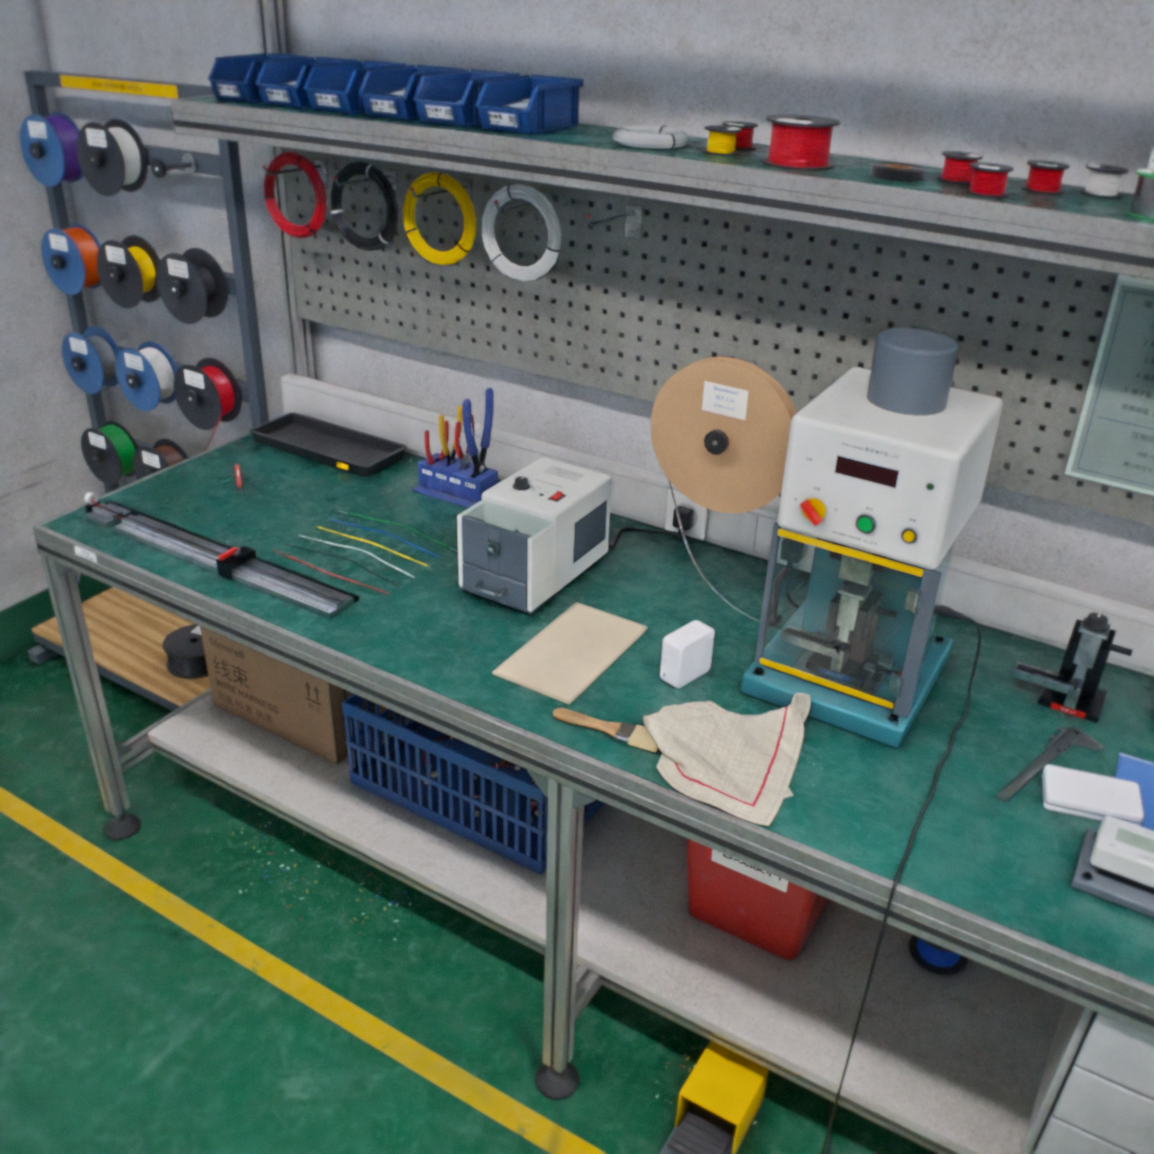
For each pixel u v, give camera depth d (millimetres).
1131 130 1493
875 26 1611
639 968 1881
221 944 2165
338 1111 1859
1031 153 1574
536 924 1960
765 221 1773
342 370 2511
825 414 1448
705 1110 1847
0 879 2289
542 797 1956
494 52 1963
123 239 2532
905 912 1315
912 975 1881
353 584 1891
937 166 1592
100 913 2221
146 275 2504
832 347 1805
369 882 2326
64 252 2572
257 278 2531
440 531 2071
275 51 2158
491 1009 2055
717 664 1713
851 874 1335
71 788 2547
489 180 2017
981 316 1656
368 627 1774
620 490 2117
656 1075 1942
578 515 1854
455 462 2219
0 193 2590
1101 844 1297
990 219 1367
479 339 2189
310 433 2454
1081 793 1437
